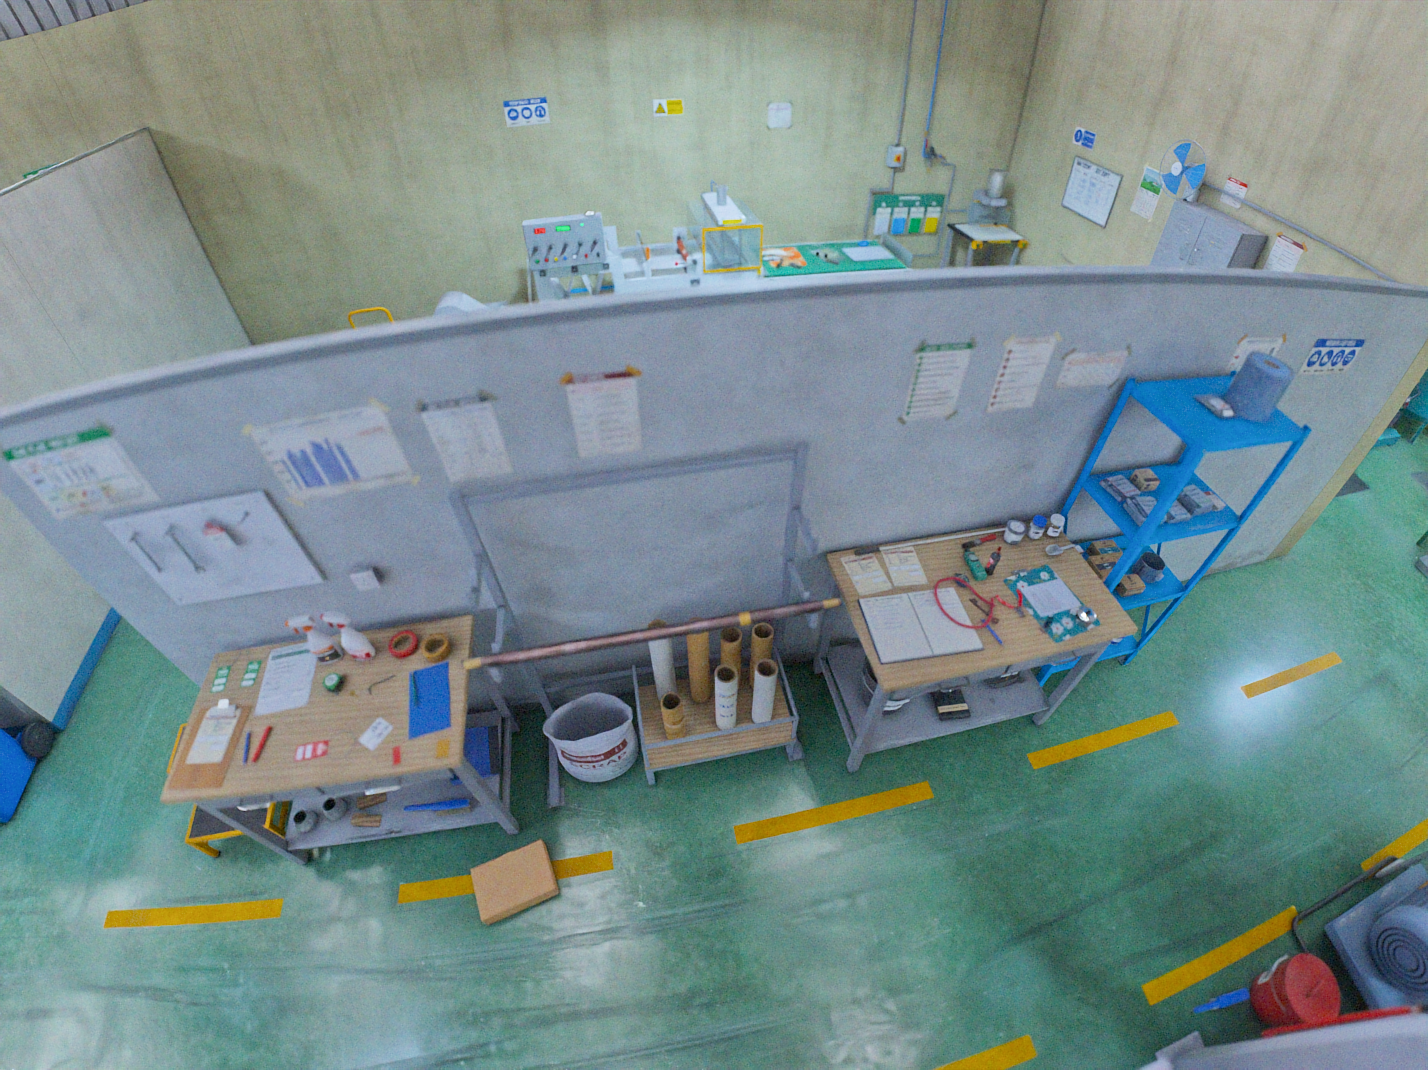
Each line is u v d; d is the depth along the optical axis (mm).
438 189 4703
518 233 5112
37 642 2707
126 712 2887
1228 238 3164
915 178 5399
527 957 2174
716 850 2466
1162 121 3636
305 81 3890
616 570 2329
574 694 2916
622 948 2201
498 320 1531
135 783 2605
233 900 2262
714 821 2553
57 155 3639
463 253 5129
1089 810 2511
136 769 2658
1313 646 3055
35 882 2209
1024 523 2589
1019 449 2288
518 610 2384
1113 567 2525
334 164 4366
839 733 2834
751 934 2232
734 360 1767
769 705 2536
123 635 3261
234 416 1547
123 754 2711
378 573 2087
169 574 1857
